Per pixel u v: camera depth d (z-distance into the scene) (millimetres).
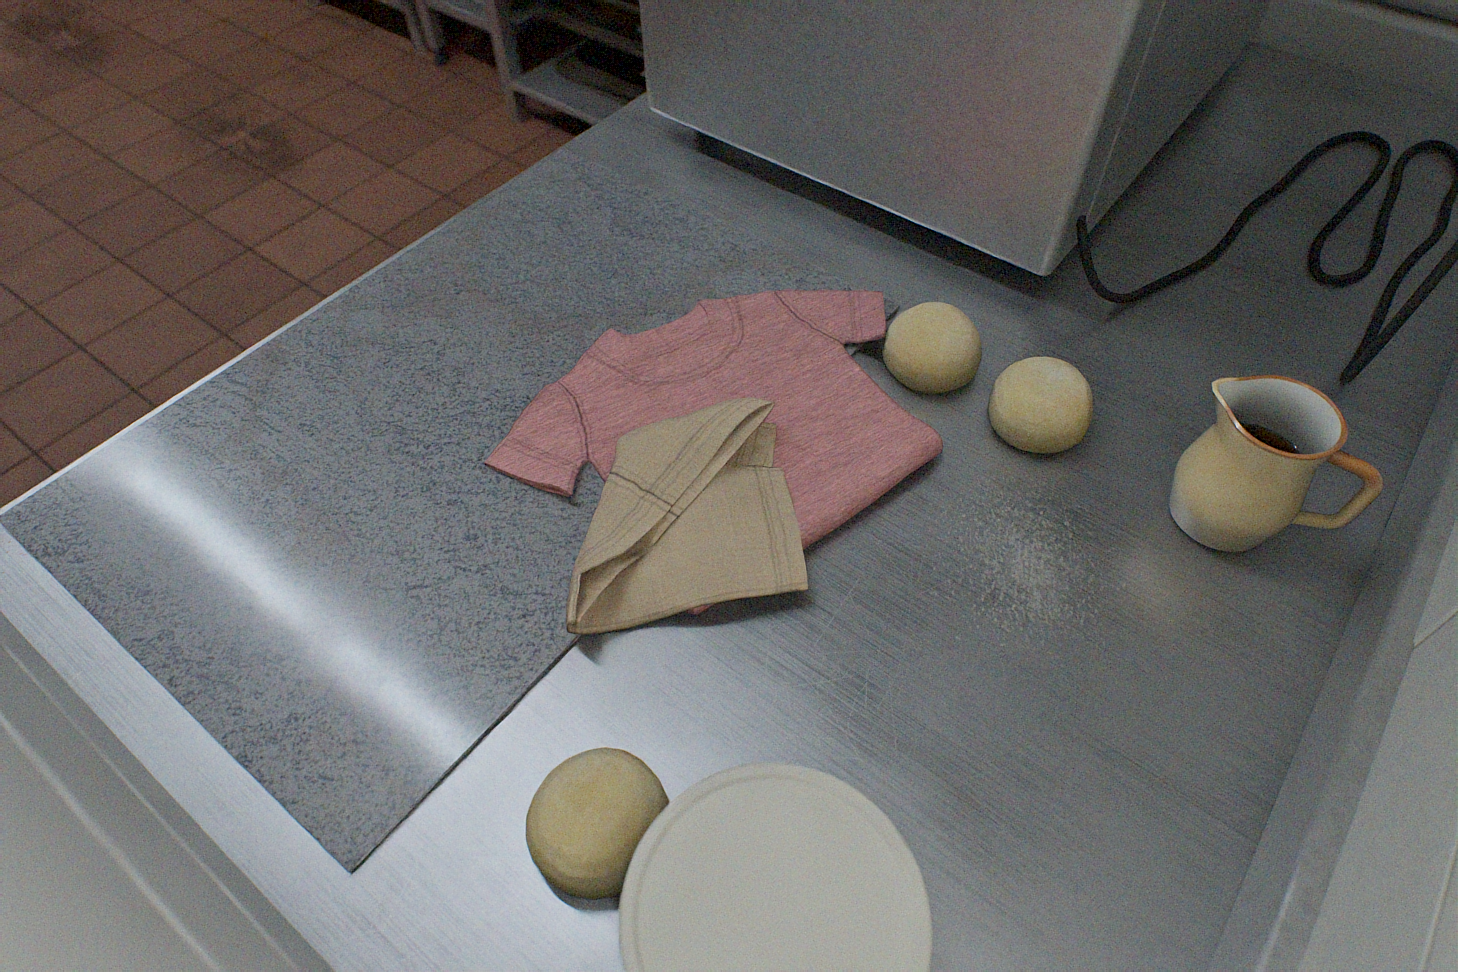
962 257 711
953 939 415
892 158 674
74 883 188
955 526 555
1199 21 649
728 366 627
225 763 467
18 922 146
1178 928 417
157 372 1879
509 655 499
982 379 630
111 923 186
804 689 490
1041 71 565
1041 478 577
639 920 338
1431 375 630
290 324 669
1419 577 460
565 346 647
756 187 769
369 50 2691
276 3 2877
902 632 511
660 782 440
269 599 521
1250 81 869
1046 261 650
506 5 2223
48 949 147
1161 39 585
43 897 165
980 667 497
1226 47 785
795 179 776
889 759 466
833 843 355
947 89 612
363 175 2302
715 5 685
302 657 499
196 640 506
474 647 502
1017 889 427
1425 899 296
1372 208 746
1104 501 565
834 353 634
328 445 592
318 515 558
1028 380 576
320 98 2530
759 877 347
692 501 536
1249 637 507
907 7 592
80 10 2858
